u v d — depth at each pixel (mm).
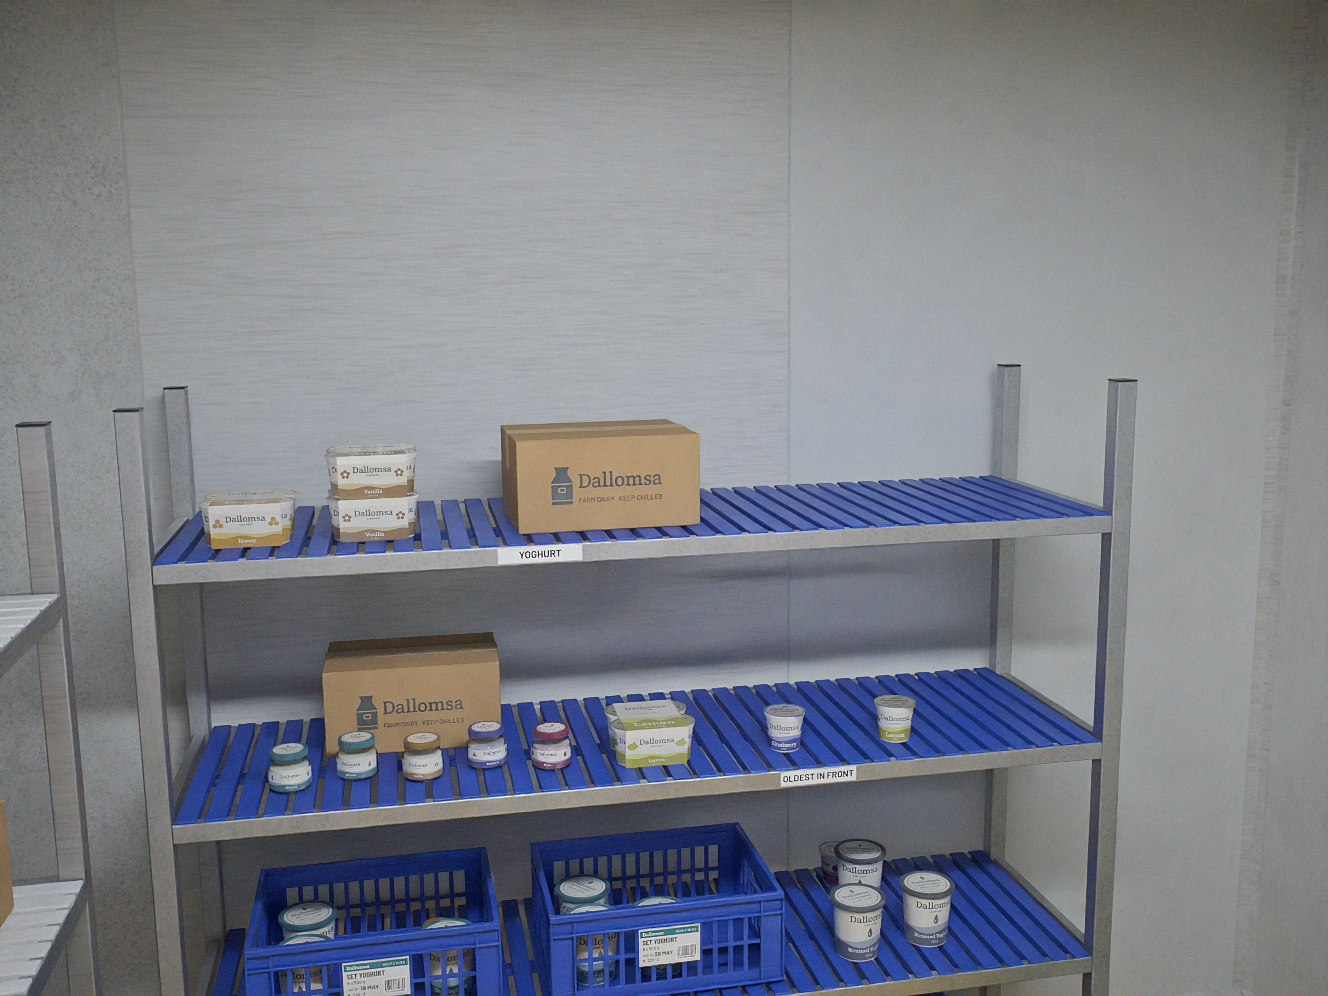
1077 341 2668
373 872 2351
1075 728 2313
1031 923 2433
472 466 2458
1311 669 2733
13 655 1499
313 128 2307
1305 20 2650
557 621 2539
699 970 2202
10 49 2191
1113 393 2169
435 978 2108
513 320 2430
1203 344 2727
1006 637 2647
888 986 2244
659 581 2568
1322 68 2621
